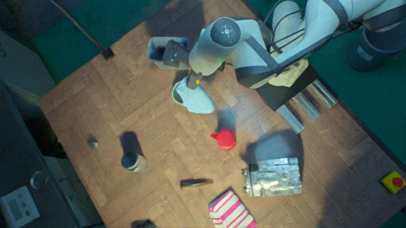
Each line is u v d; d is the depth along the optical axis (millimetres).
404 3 676
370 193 1176
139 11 2648
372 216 1153
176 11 1528
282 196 1218
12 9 2854
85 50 2615
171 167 1313
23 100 1907
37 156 1420
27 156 1427
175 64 754
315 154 1244
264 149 1279
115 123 1407
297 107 1308
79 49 2626
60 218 1324
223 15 1484
